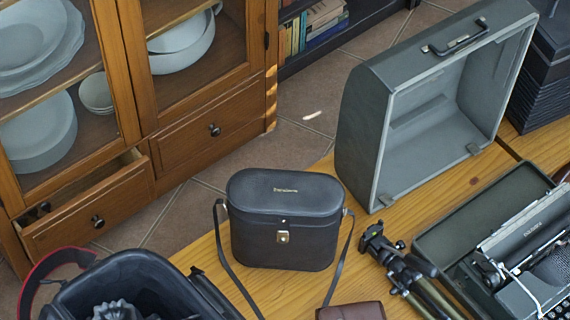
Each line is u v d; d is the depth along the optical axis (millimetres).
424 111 2005
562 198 1824
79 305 1663
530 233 1801
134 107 2175
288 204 1704
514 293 1748
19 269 2372
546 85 1907
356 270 1905
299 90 2741
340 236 1944
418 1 2877
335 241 1824
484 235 1908
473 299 1837
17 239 2268
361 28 2820
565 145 2048
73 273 2456
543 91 1918
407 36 2837
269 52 2367
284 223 1722
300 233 1759
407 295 1845
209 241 1943
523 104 1993
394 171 2012
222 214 2537
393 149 2040
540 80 1896
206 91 2318
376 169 1812
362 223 1959
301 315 1857
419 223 1956
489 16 1681
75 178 2236
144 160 2280
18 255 2322
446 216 1914
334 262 1914
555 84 1925
